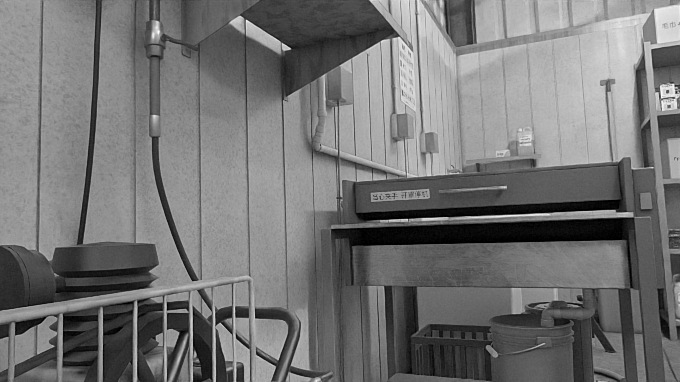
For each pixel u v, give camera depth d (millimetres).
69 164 838
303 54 1505
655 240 1312
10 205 743
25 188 766
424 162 3039
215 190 1186
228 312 898
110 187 911
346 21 1338
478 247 1485
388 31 1398
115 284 556
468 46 4250
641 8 3838
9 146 748
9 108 752
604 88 3809
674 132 3609
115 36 944
